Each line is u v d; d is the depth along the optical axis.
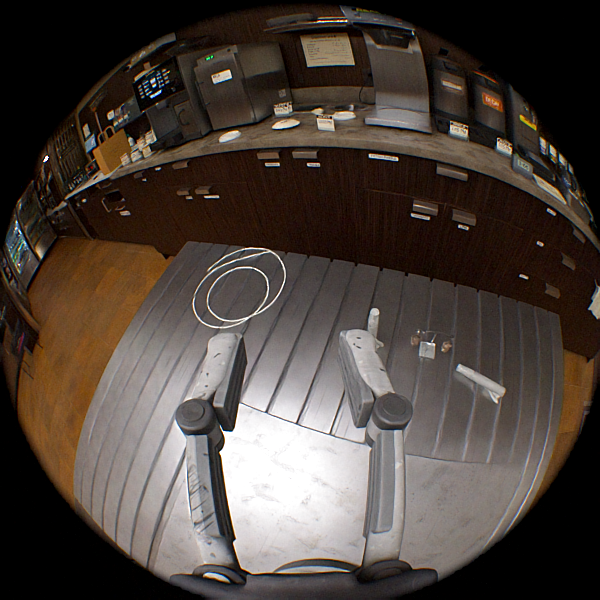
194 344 0.547
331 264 0.627
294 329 0.528
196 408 0.067
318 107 1.037
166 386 0.497
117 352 0.571
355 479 0.337
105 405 0.485
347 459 0.359
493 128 0.603
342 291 0.562
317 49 0.778
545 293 0.745
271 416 0.419
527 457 0.272
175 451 0.412
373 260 1.104
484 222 0.706
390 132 0.685
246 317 0.557
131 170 1.105
